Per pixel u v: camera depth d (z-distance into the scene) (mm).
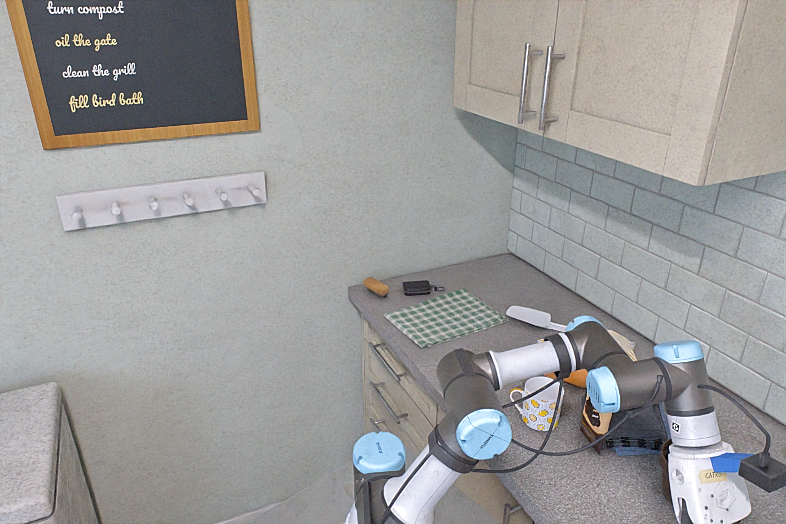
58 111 1309
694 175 965
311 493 1155
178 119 1423
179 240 1559
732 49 879
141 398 1689
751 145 985
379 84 1631
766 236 1204
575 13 1140
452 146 1813
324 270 1787
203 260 1609
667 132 1007
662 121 1012
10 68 1256
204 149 1495
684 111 960
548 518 1025
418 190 1822
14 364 1499
